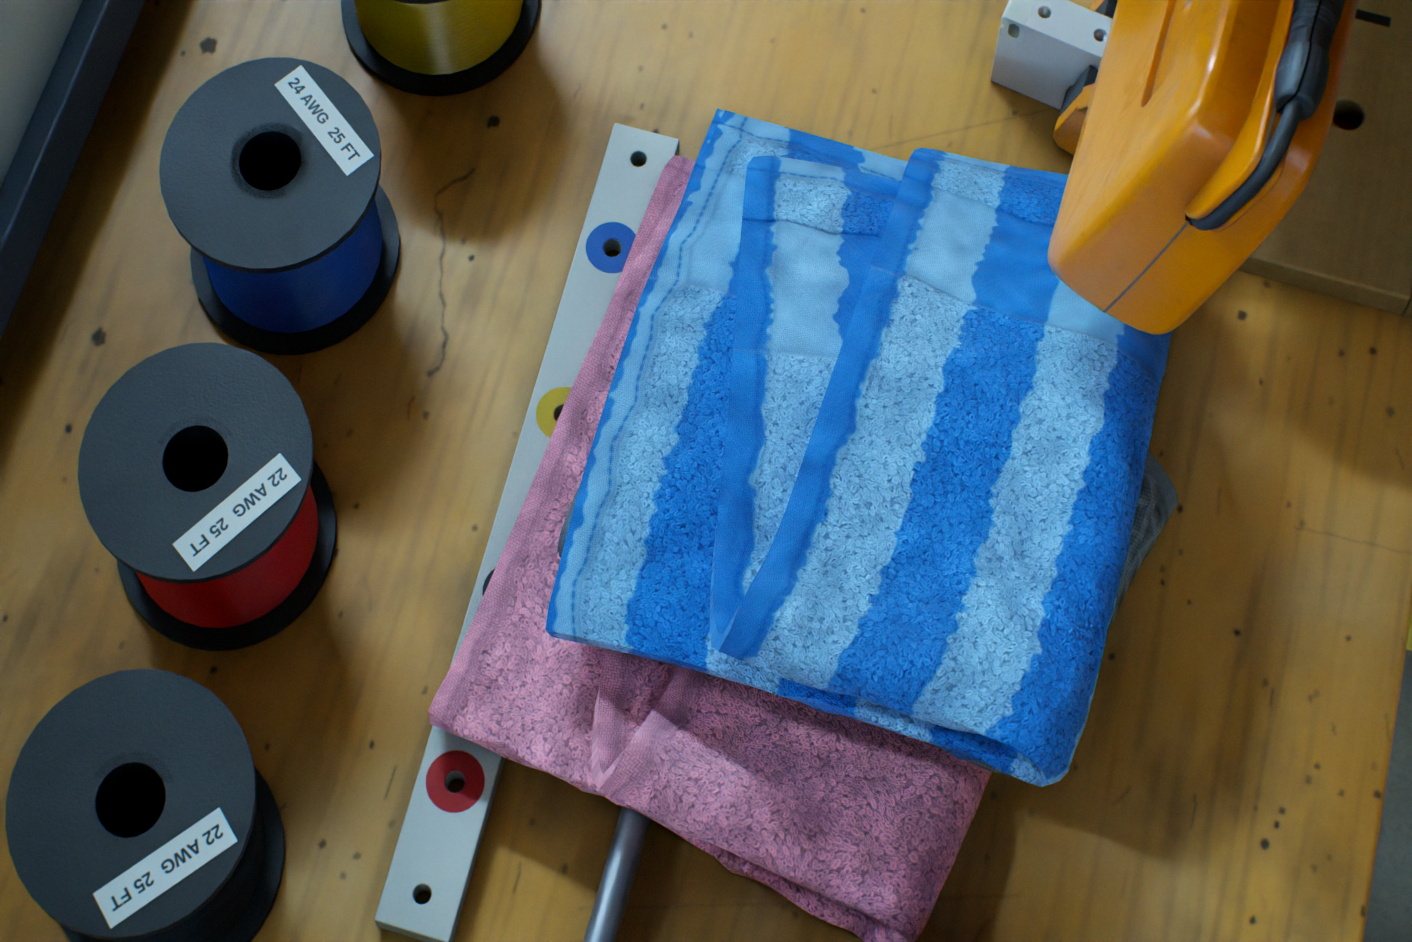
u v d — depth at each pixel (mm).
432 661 609
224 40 686
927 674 549
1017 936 580
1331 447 633
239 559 572
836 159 653
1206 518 625
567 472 615
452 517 625
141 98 678
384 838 590
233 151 619
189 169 617
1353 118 672
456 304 651
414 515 625
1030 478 574
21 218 634
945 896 584
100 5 660
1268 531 623
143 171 668
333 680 607
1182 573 618
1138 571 619
